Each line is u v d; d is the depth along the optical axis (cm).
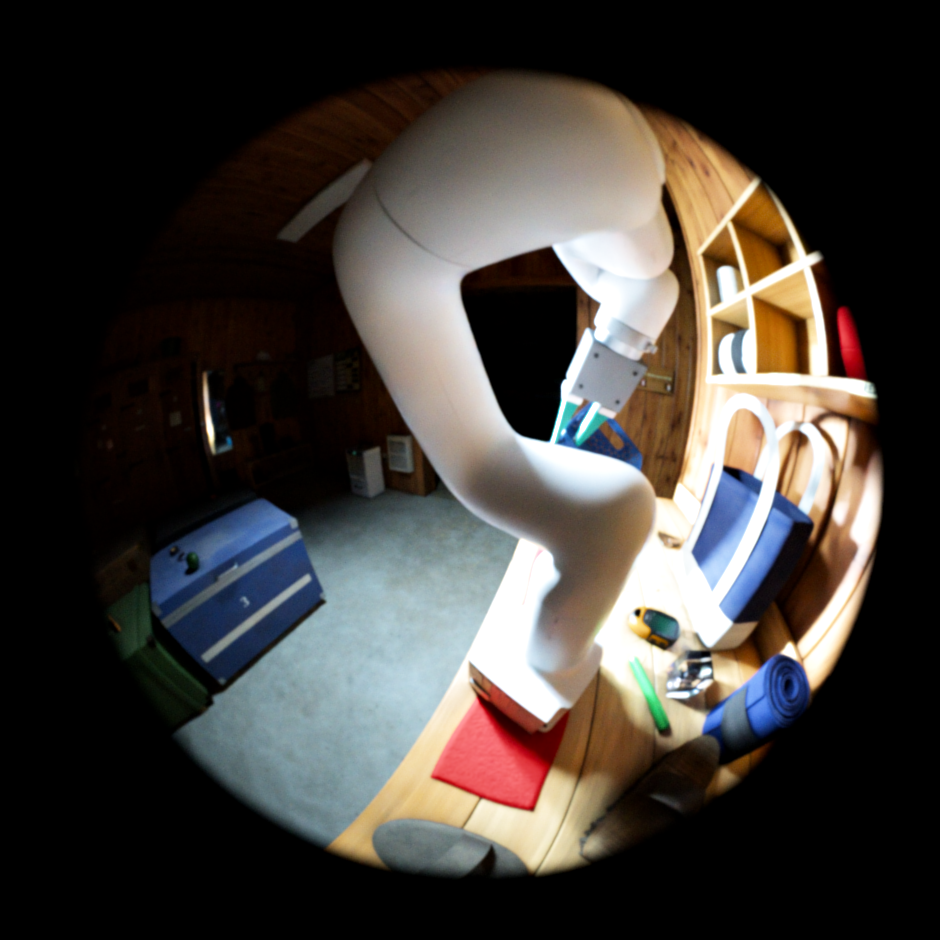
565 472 14.3
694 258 37.7
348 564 155.1
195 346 133.3
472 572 158.8
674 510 63.2
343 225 5.8
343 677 75.7
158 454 95.8
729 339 25.7
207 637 40.6
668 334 129.0
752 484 25.5
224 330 168.4
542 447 16.9
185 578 40.5
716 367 32.3
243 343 206.1
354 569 151.1
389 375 13.2
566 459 15.0
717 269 22.3
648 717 13.5
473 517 230.5
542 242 5.7
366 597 128.7
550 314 452.9
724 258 18.7
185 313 96.2
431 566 162.8
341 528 198.1
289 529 94.7
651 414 155.9
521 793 8.2
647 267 10.9
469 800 7.7
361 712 61.1
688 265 95.3
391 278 8.4
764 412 14.6
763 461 23.0
